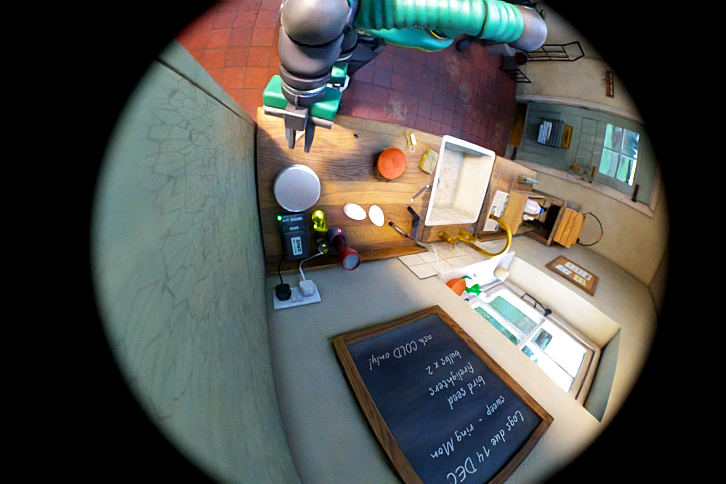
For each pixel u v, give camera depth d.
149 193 0.060
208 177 0.150
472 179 1.199
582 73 1.148
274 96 0.219
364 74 1.264
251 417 0.140
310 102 0.230
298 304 0.563
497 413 0.317
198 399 0.069
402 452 0.248
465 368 0.429
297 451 0.233
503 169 1.132
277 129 0.526
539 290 0.988
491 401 0.345
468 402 0.347
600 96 1.081
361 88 1.312
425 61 1.394
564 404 0.306
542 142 1.880
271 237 0.670
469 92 1.735
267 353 0.365
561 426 0.253
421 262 0.893
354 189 0.743
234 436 0.087
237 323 0.202
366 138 0.672
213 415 0.076
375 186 0.779
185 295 0.092
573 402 0.302
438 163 0.887
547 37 1.095
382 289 0.698
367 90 1.339
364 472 0.219
